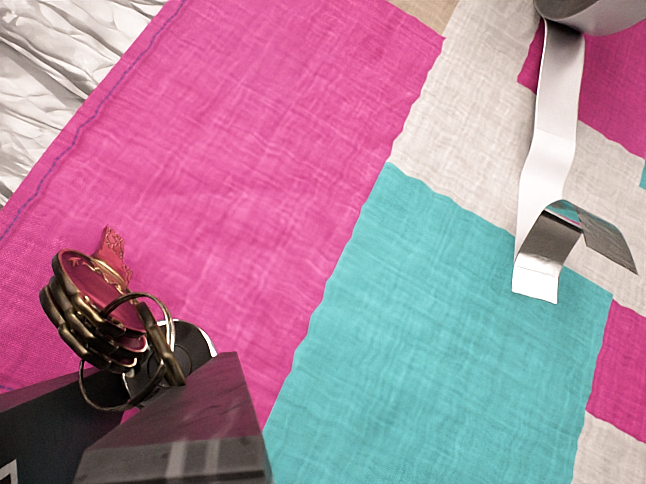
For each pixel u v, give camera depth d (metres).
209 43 0.239
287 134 0.237
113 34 0.230
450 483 0.211
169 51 0.233
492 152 0.265
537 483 0.221
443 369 0.224
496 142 0.268
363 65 0.259
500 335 0.237
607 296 0.259
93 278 0.140
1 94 0.209
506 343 0.236
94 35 0.227
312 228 0.227
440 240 0.242
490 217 0.253
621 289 0.262
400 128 0.254
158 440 0.072
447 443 0.216
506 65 0.285
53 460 0.116
